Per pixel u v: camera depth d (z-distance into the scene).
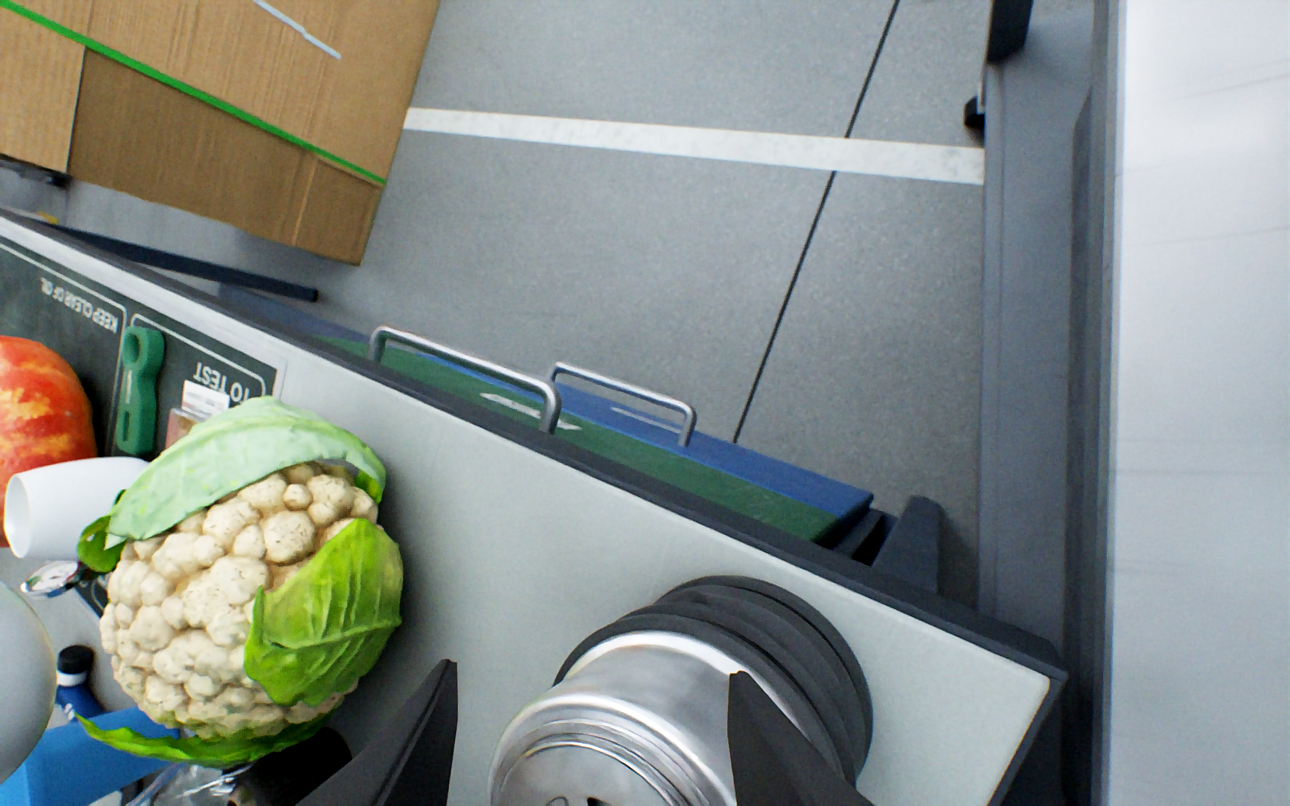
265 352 0.406
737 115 1.108
